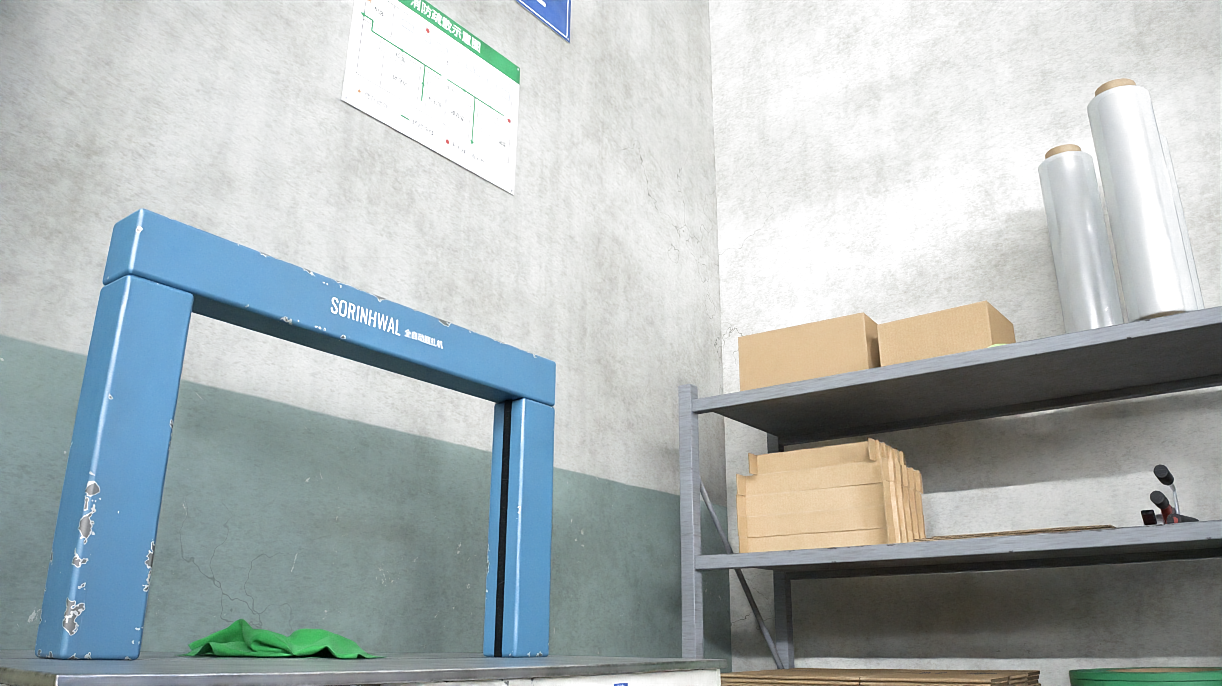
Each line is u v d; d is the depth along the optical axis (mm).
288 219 1580
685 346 2633
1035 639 2064
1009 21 2505
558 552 2005
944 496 2281
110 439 892
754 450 2652
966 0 2605
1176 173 2135
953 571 2113
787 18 2998
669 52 2905
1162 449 2005
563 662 1107
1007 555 1912
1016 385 1968
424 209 1862
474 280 1947
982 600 2159
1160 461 2002
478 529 1818
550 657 1346
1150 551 1860
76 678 599
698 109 2999
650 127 2708
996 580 2152
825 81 2838
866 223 2621
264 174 1555
